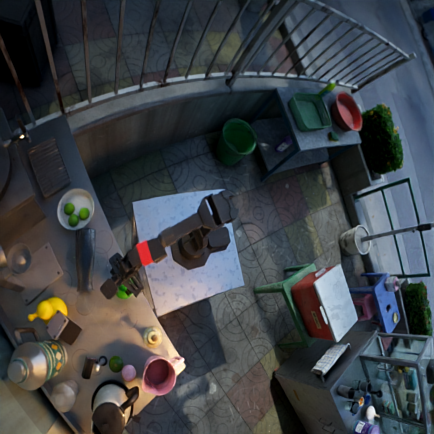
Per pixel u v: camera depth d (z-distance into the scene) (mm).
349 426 1704
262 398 2105
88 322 630
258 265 1918
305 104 1341
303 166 2087
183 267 946
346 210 2621
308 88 1412
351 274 2809
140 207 750
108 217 1026
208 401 1734
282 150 1691
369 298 2690
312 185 2207
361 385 1594
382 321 2682
